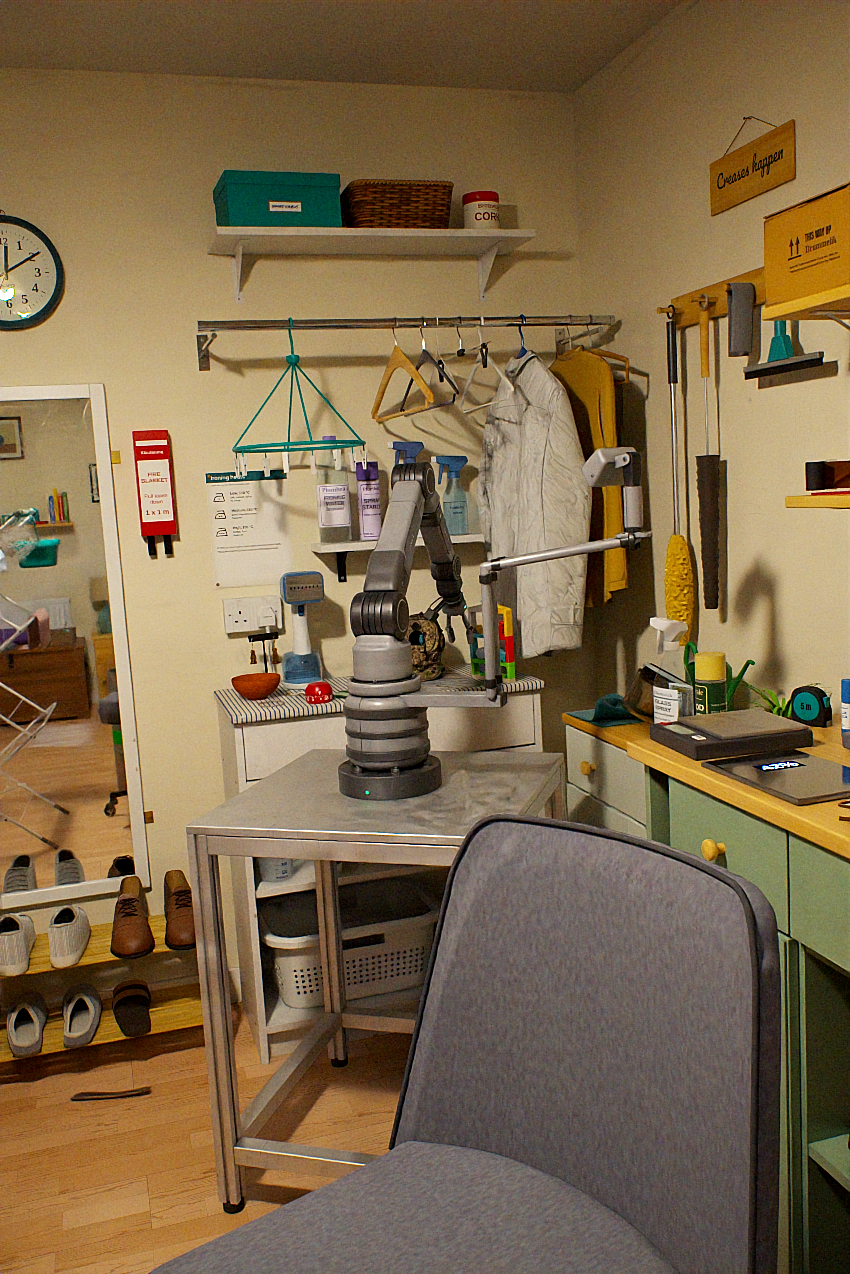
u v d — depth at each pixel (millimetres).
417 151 2946
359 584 3025
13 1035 2622
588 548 1999
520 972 1319
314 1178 2235
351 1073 2630
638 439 2878
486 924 1343
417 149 2946
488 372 3067
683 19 2494
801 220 1791
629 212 2813
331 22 2499
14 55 2578
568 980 1278
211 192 2807
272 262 2868
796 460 2249
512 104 3007
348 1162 2047
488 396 3075
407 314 2985
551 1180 1266
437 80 2896
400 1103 1390
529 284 3075
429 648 2859
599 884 1252
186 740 2934
